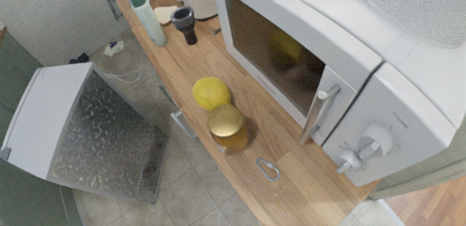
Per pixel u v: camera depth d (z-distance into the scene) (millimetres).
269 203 394
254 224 1163
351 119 275
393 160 235
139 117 1108
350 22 231
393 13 215
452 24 165
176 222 1212
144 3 506
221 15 449
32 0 1285
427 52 198
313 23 238
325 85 286
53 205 1012
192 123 497
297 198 392
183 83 556
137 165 1090
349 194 379
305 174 412
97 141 792
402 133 199
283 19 277
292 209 383
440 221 946
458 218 912
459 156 472
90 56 2081
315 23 237
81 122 703
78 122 687
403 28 215
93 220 1248
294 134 455
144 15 520
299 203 387
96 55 2069
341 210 367
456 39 181
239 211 1209
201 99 458
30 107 690
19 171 877
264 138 459
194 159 1398
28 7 1296
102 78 810
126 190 981
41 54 1682
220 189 1286
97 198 1326
